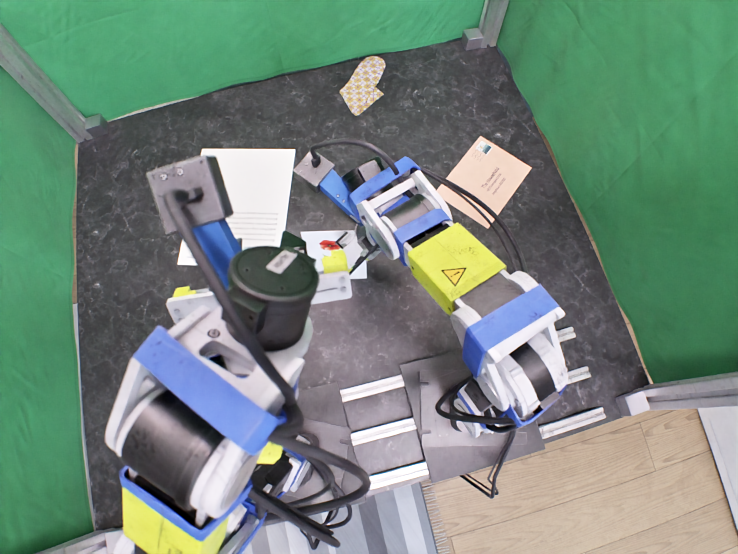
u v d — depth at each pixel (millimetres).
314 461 251
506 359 393
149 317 808
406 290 818
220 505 223
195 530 237
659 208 638
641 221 687
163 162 922
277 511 292
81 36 750
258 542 1348
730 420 1273
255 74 972
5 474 535
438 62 1000
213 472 221
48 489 610
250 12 816
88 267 844
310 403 728
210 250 282
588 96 741
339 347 785
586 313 797
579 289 812
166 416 230
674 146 576
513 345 357
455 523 1364
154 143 940
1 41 653
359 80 979
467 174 895
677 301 649
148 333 798
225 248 283
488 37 982
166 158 926
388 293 816
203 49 871
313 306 811
